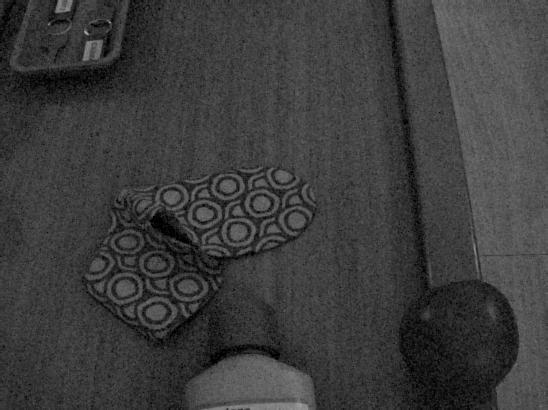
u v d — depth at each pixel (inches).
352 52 23.11
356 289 18.13
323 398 16.49
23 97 22.62
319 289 18.18
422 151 19.85
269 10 24.50
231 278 18.46
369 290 18.10
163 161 20.77
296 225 19.22
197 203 19.75
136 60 23.32
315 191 19.94
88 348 17.42
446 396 14.90
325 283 18.27
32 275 18.70
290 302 18.00
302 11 24.40
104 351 17.37
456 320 14.44
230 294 18.19
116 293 17.90
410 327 14.99
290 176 20.17
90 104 22.25
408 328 15.04
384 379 16.69
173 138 21.26
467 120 69.70
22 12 25.28
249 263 18.70
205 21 24.30
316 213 19.52
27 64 23.09
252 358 15.57
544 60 74.51
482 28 77.66
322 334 17.45
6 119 22.09
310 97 22.00
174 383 16.84
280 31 23.83
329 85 22.27
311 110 21.68
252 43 23.53
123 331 17.68
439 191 19.04
